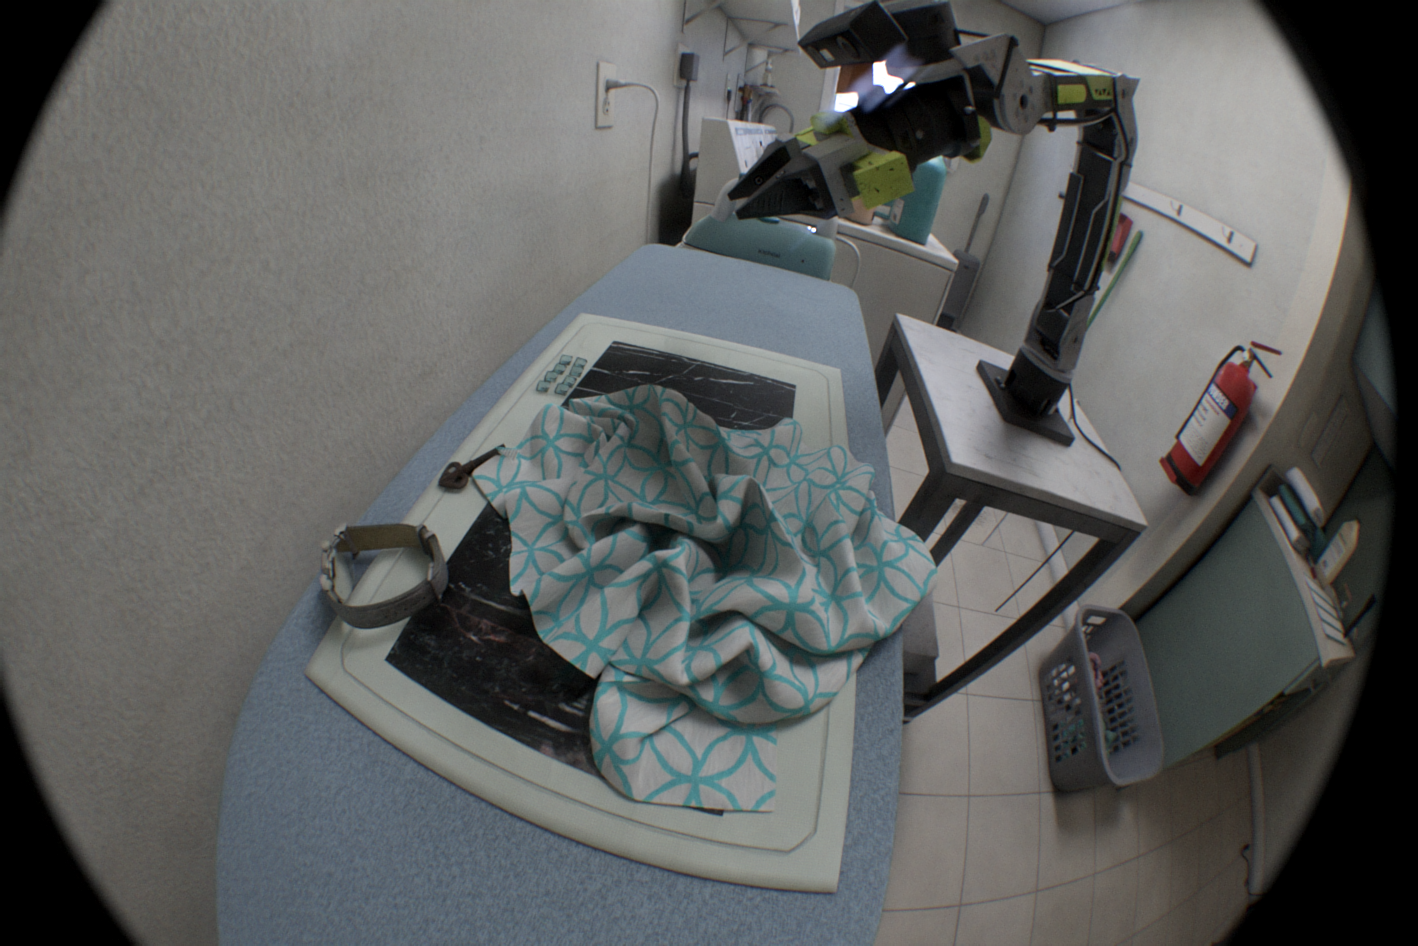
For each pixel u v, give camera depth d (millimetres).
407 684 171
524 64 374
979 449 412
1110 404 1099
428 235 353
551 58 413
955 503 1539
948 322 2596
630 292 515
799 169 217
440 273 390
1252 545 396
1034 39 1261
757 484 222
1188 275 638
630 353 403
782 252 645
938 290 887
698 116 1099
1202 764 494
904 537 244
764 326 479
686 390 367
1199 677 479
